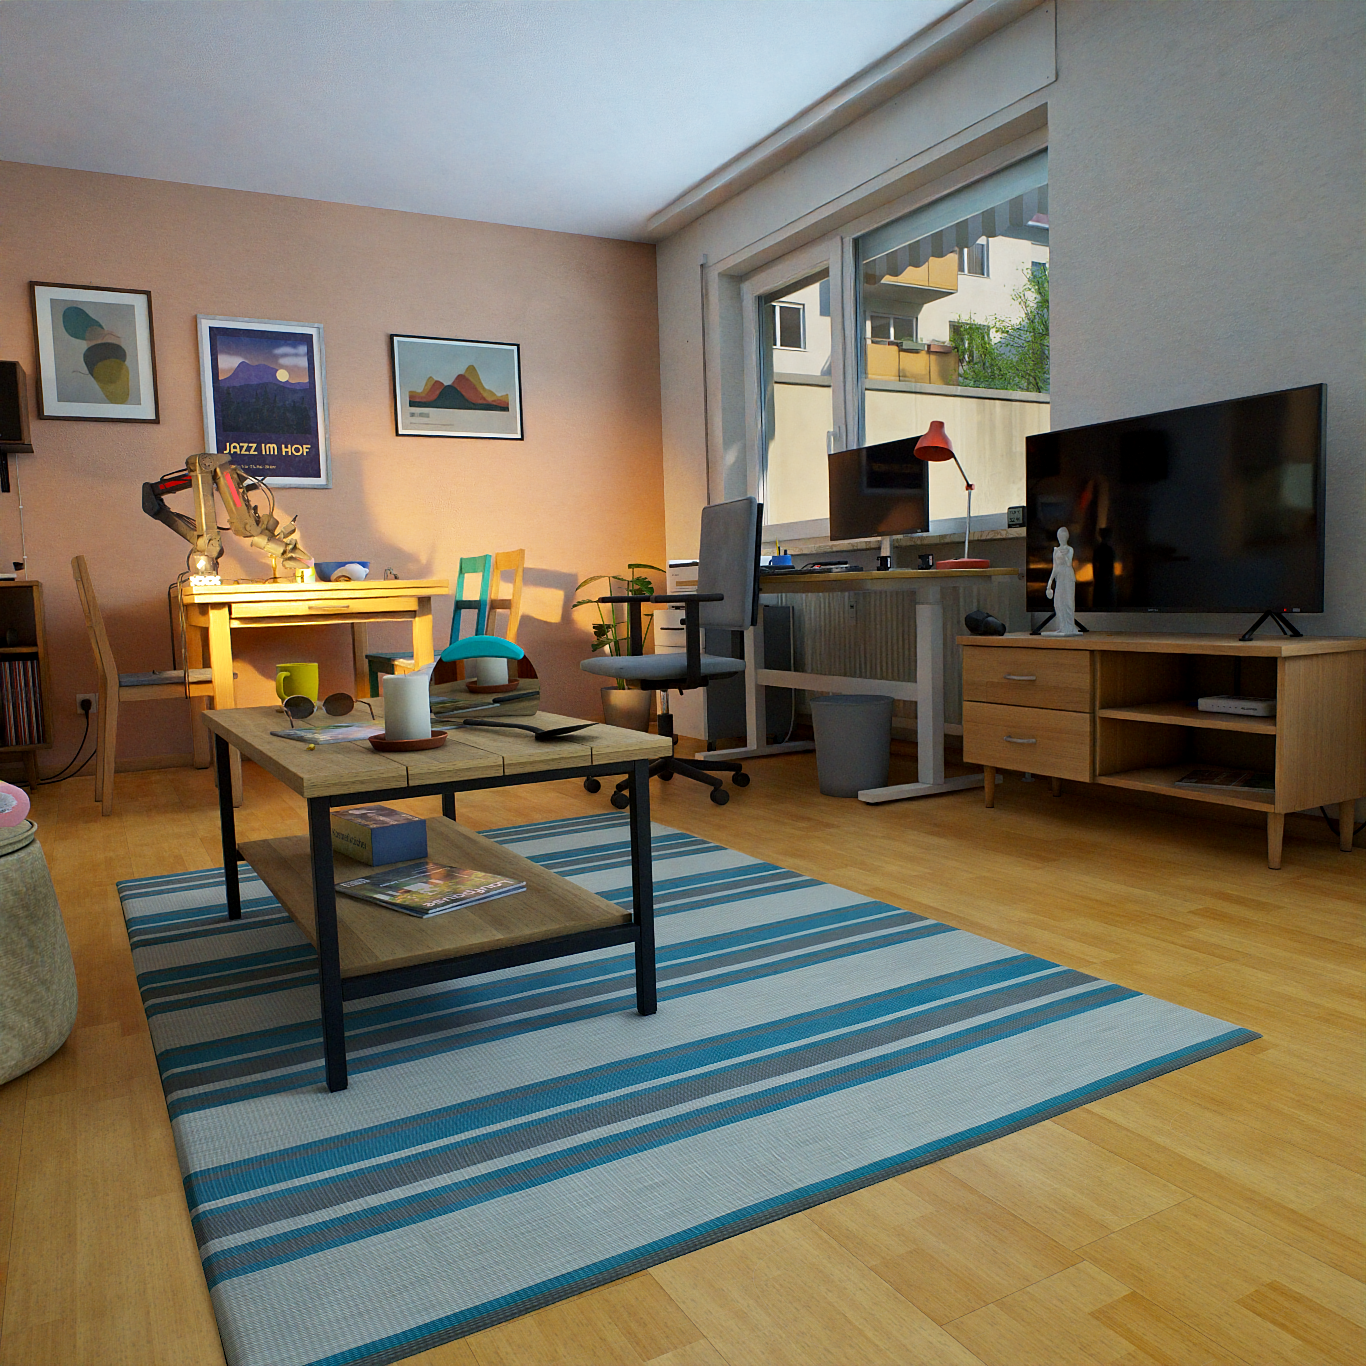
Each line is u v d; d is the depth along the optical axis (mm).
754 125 4199
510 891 1884
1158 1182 1233
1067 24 3276
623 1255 1120
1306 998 1750
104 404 4468
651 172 4642
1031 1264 1093
